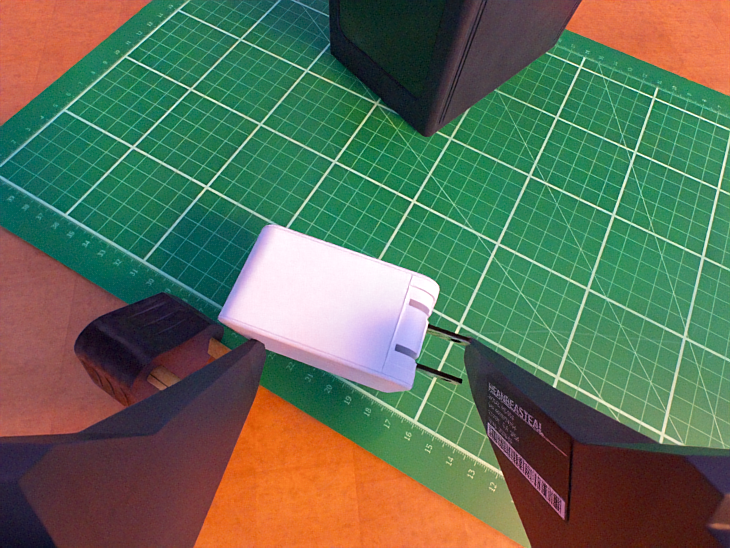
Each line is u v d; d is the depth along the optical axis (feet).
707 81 0.741
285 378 0.491
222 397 0.311
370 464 0.467
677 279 0.572
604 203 0.615
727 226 0.611
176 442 0.252
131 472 0.211
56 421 0.466
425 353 0.512
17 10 0.713
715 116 0.697
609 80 0.716
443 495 0.452
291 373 0.493
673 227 0.605
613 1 0.814
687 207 0.621
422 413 0.484
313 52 0.703
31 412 0.468
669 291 0.564
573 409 0.258
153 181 0.586
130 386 0.356
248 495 0.448
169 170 0.595
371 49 0.606
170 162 0.600
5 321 0.506
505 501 0.453
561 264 0.571
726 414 0.503
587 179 0.630
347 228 0.574
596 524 0.211
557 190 0.619
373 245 0.566
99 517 0.191
